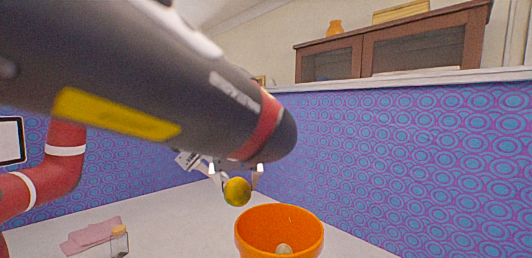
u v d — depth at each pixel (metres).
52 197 0.687
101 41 0.085
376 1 1.345
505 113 0.621
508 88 0.615
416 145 0.784
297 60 1.482
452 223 0.722
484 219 0.665
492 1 0.791
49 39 0.075
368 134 0.906
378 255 0.850
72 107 0.093
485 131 0.653
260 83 2.166
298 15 1.790
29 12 0.069
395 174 0.839
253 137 0.186
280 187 1.300
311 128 1.113
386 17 1.109
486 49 1.008
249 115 0.166
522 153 0.602
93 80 0.089
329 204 1.060
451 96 0.706
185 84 0.118
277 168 1.310
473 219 0.683
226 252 0.845
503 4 0.962
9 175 0.606
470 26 0.848
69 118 0.101
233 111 0.151
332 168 1.037
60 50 0.078
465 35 0.863
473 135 0.673
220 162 0.438
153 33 0.101
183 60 0.115
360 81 0.880
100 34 0.084
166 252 0.836
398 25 1.032
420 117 0.770
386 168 0.862
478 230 0.676
